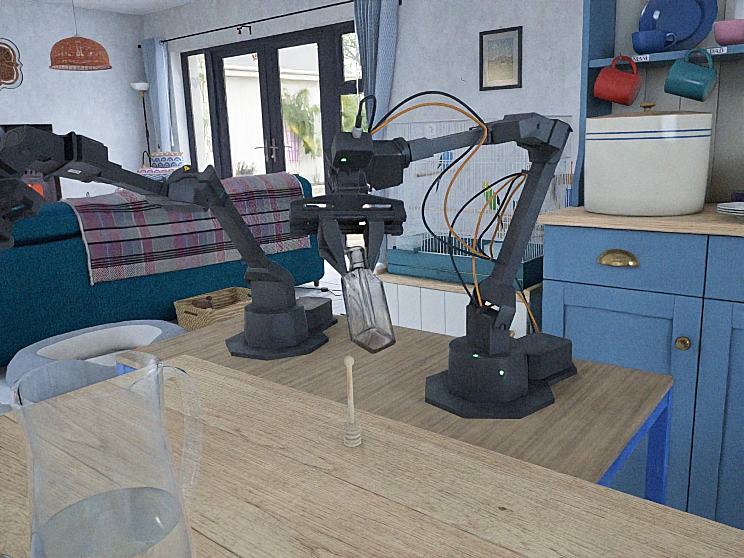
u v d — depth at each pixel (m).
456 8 4.818
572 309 1.705
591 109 1.815
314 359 1.250
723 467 1.536
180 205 1.082
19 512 0.647
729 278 1.442
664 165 1.528
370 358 1.244
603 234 1.605
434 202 5.278
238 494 0.665
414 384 1.107
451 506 0.630
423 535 0.586
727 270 1.442
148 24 7.312
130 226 3.661
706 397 1.522
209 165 1.097
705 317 1.490
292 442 0.775
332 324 1.470
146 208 3.749
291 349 1.287
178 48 7.046
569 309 1.710
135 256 3.660
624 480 1.703
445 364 1.197
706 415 1.530
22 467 0.738
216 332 1.451
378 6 5.146
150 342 3.311
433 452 0.738
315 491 0.665
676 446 1.590
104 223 3.533
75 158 0.840
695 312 1.502
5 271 3.148
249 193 4.302
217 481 0.692
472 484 0.668
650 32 1.670
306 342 1.327
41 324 3.308
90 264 3.464
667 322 1.555
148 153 7.456
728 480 1.534
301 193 4.663
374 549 0.569
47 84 6.641
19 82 6.433
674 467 1.603
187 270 3.953
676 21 1.761
